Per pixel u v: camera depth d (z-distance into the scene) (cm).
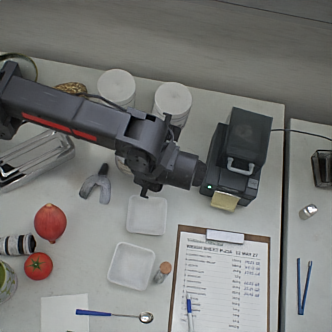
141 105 106.4
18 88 61.2
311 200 101.3
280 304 95.6
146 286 87.0
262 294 90.7
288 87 107.7
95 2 90.2
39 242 90.3
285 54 96.5
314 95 109.2
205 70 106.3
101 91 95.3
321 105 112.9
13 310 84.5
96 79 108.0
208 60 102.5
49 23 98.6
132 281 88.9
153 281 89.7
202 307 88.3
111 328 85.2
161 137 61.9
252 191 91.2
